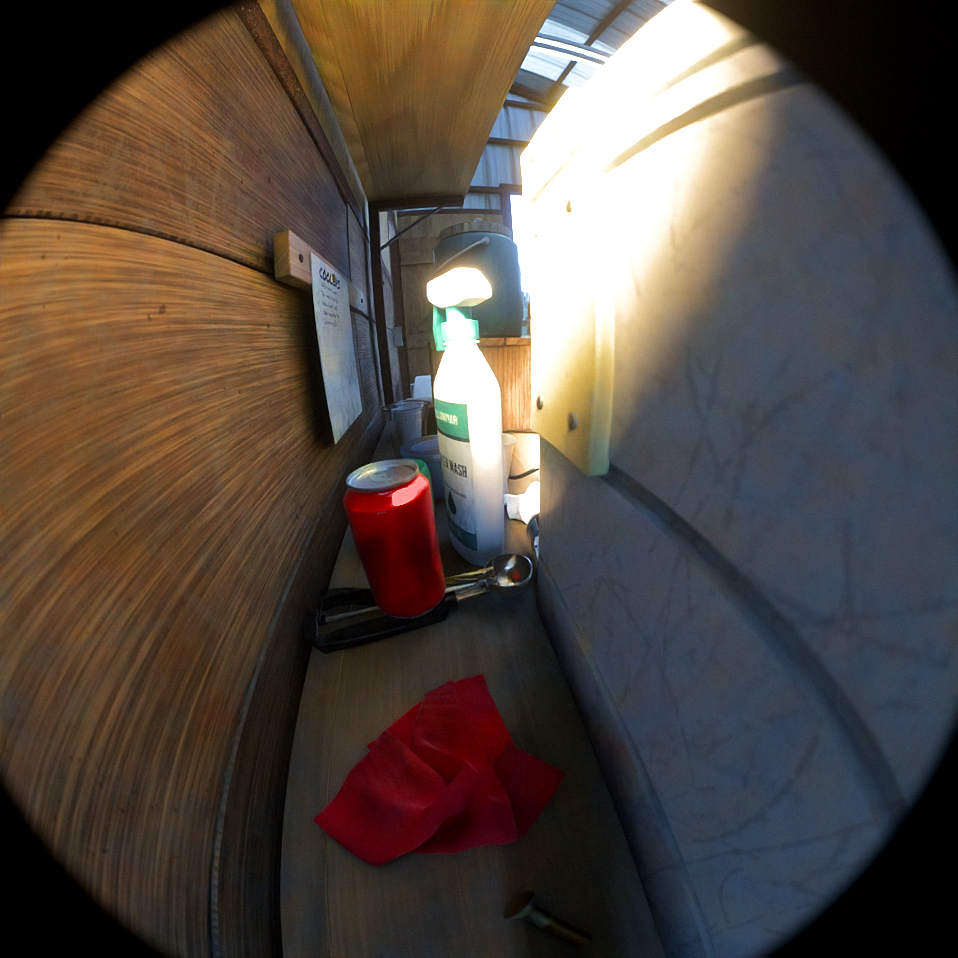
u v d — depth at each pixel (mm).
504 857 99
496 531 320
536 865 91
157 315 90
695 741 63
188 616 116
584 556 152
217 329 149
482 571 278
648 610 97
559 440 142
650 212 52
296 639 240
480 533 315
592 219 72
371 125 279
